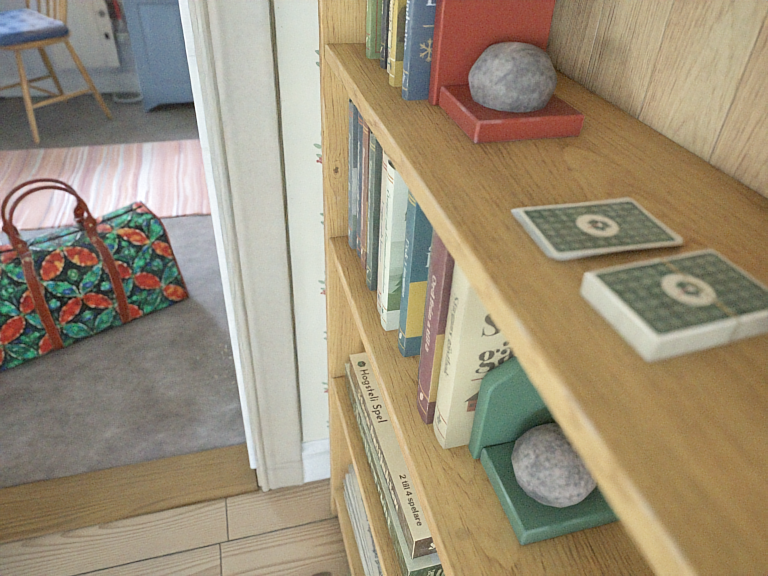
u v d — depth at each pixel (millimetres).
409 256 605
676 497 224
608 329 303
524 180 438
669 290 307
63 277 1630
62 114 3162
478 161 462
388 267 666
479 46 535
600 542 508
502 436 560
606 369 279
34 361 1676
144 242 1746
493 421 542
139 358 1704
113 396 1584
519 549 500
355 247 864
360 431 959
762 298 305
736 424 255
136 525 1290
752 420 257
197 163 2737
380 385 657
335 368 1057
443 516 522
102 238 1693
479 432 549
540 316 309
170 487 1362
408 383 651
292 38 819
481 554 495
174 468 1403
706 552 206
